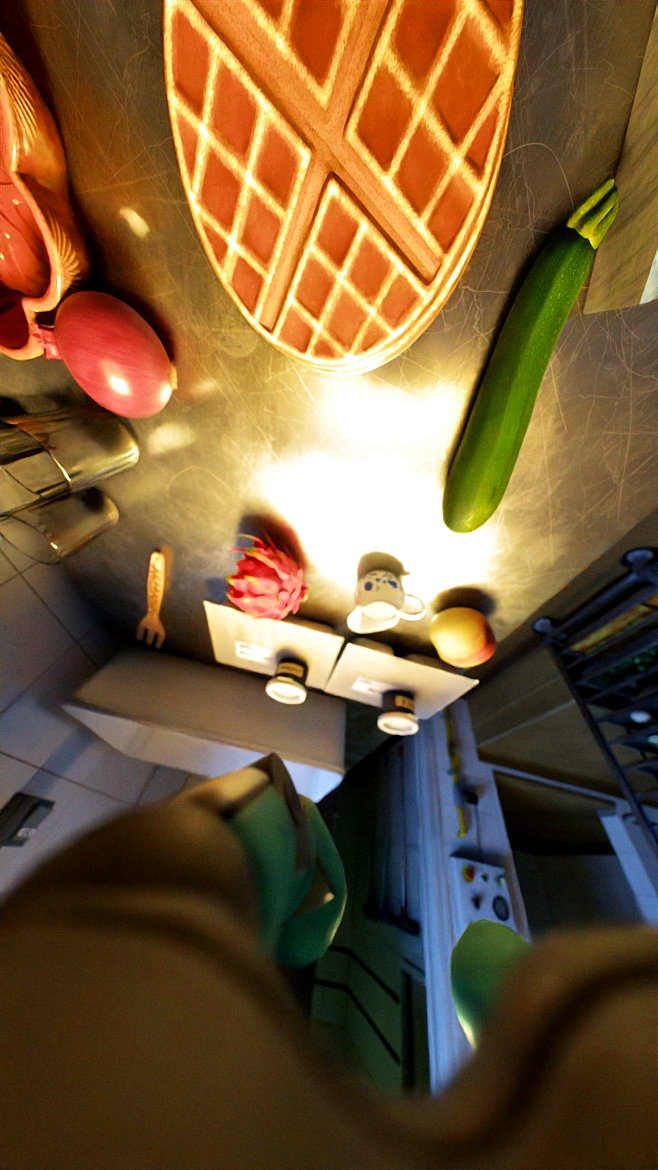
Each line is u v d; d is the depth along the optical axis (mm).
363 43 121
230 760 826
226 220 161
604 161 147
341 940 3004
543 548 304
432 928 1383
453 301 191
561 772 2057
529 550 309
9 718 475
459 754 1991
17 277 216
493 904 1403
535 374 182
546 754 1919
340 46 121
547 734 1717
